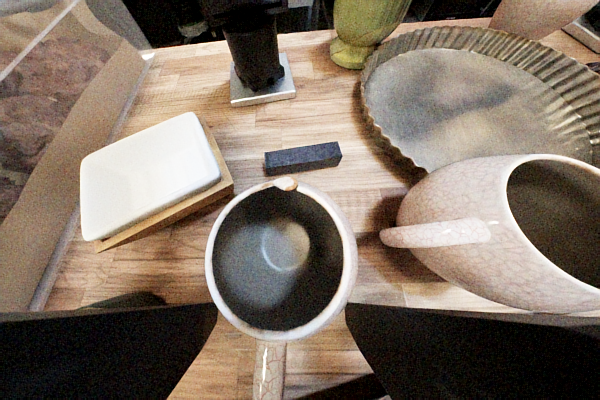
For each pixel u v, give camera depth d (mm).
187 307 57
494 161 75
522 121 170
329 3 1219
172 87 231
